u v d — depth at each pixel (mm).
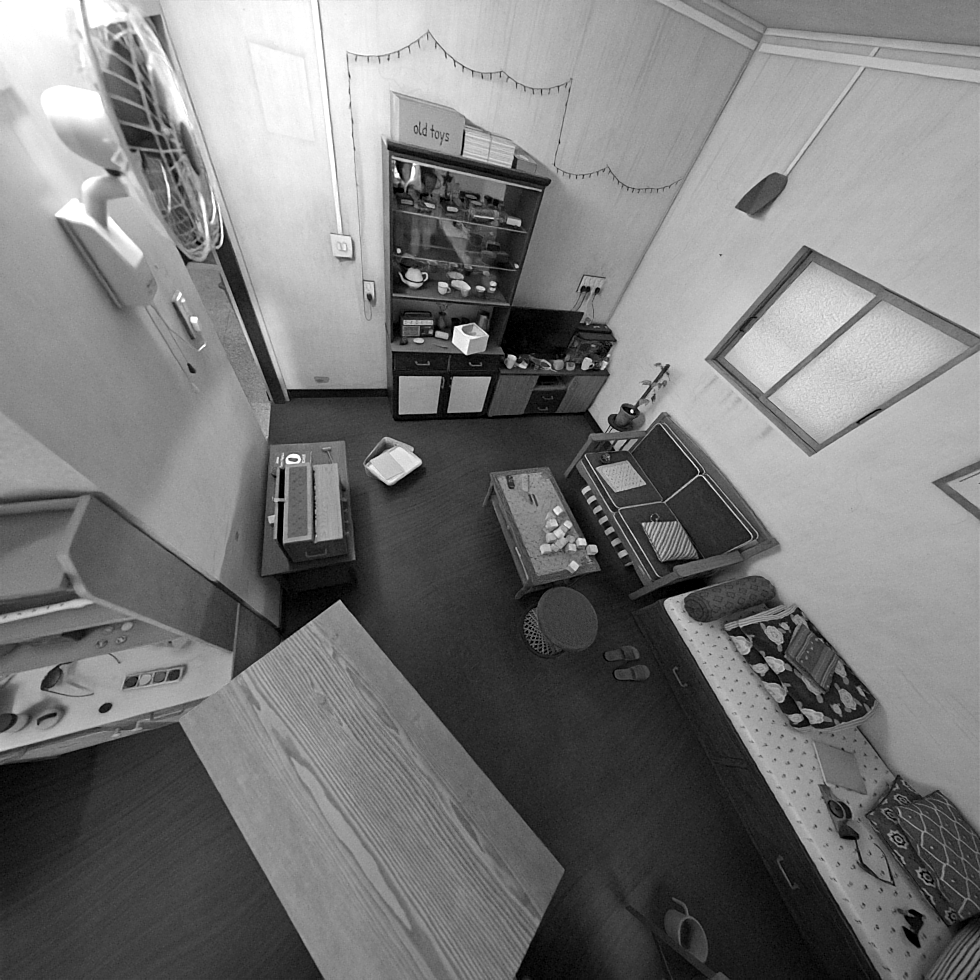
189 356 1211
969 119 1336
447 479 2841
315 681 1024
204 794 1485
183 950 1244
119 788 1443
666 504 2702
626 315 3072
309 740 940
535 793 1732
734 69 1996
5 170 603
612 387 3347
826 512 1900
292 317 2462
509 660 2089
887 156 1541
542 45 1714
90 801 1405
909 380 1609
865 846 1526
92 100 612
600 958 1448
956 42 1328
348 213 2056
